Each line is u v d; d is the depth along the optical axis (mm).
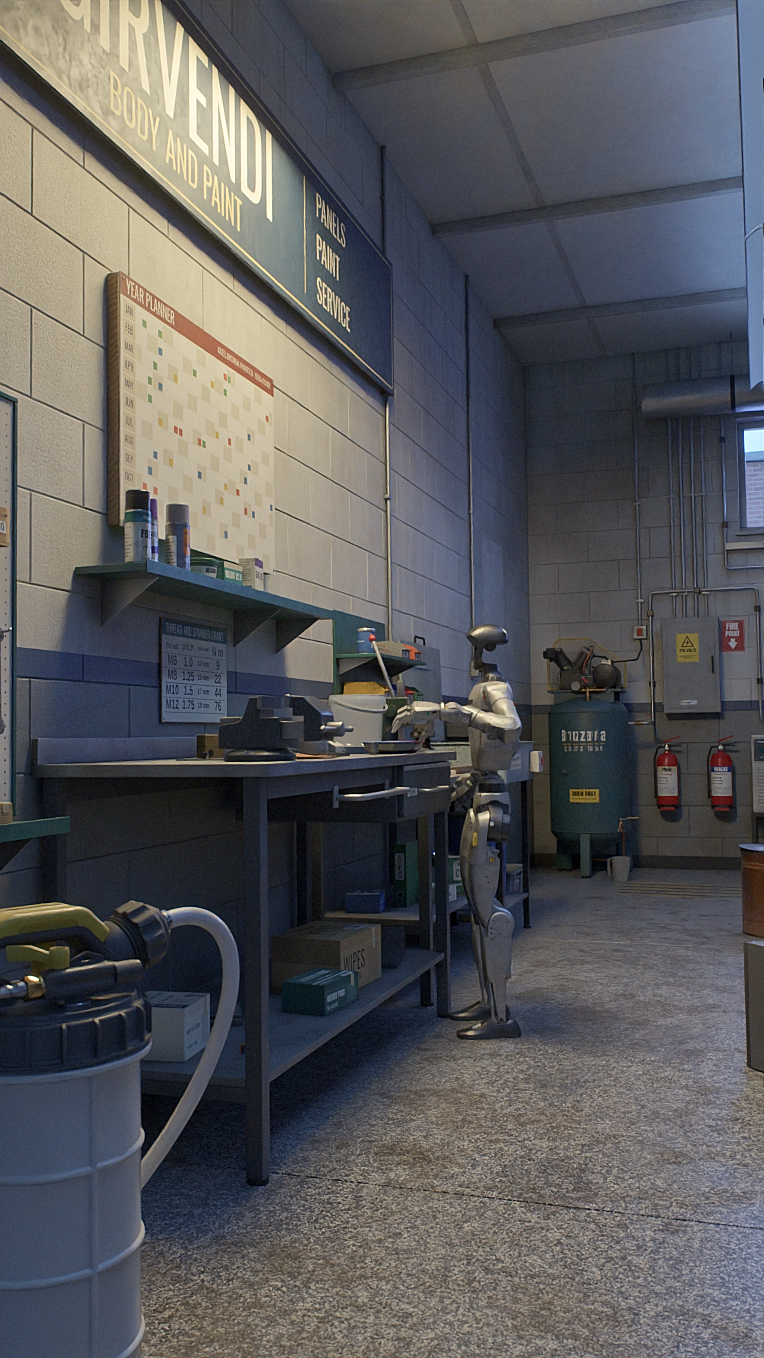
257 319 3957
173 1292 1982
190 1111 1725
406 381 5642
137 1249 1486
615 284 7036
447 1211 2305
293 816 3473
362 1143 2697
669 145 5376
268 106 4105
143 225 3227
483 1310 1905
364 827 4853
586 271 6832
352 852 4701
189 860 3373
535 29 4476
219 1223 2262
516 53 4532
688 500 8148
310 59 4517
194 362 3410
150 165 3169
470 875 3640
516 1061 3357
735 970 4593
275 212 4001
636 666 8206
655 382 8261
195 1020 2681
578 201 5931
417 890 4547
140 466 3092
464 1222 2251
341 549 4686
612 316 7576
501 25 4448
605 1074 3216
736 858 7924
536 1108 2932
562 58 4671
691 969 4624
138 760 3002
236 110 3718
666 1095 3023
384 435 5279
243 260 3744
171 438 3262
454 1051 3472
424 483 5894
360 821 3405
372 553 5073
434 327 6172
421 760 3567
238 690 3723
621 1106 2939
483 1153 2622
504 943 3624
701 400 7838
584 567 8358
